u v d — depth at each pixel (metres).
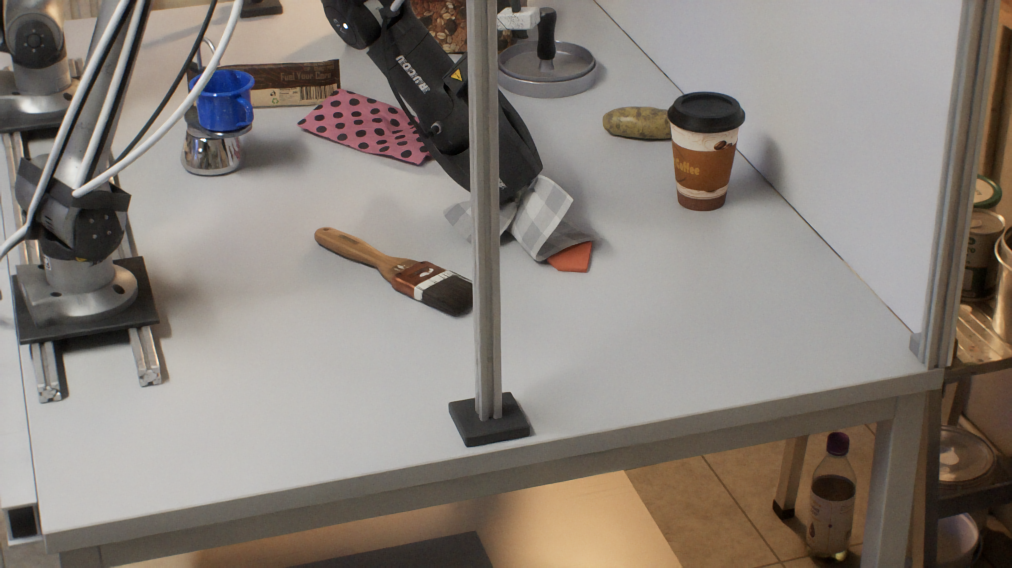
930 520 2.459
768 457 3.010
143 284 1.790
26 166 1.717
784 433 1.688
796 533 2.831
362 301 1.809
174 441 1.598
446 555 2.210
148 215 1.975
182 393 1.665
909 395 1.712
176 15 2.496
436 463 1.571
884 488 1.765
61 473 1.557
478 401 1.605
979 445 2.763
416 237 1.926
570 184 2.033
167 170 2.072
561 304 1.801
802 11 1.879
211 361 1.713
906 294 1.750
